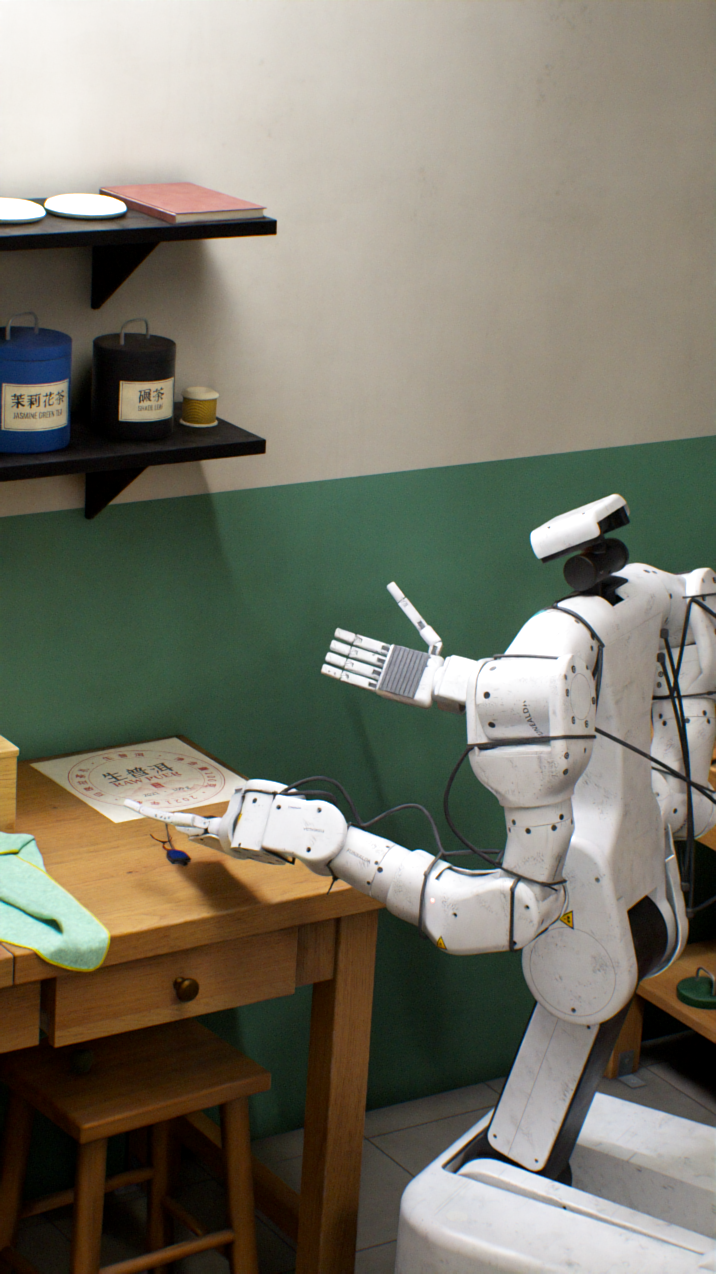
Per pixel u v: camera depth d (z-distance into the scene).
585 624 3.672
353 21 4.310
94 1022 3.846
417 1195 3.953
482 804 4.910
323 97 4.320
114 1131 3.974
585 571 3.733
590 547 3.757
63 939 3.750
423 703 4.234
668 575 3.910
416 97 4.411
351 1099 4.150
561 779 3.563
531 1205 3.945
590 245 4.679
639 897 3.875
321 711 4.663
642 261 4.747
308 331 4.430
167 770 4.369
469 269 4.561
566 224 4.639
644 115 4.660
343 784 4.732
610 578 3.822
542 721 3.573
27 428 3.993
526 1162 4.007
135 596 4.402
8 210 3.905
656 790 3.922
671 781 3.936
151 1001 3.888
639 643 3.800
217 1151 4.469
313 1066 4.155
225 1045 4.192
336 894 3.982
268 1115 4.856
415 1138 4.894
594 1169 4.091
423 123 4.432
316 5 4.267
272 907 3.927
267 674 4.582
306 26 4.268
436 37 4.398
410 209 4.466
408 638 4.716
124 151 4.165
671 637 3.953
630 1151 4.088
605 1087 5.112
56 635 4.346
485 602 4.781
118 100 4.136
